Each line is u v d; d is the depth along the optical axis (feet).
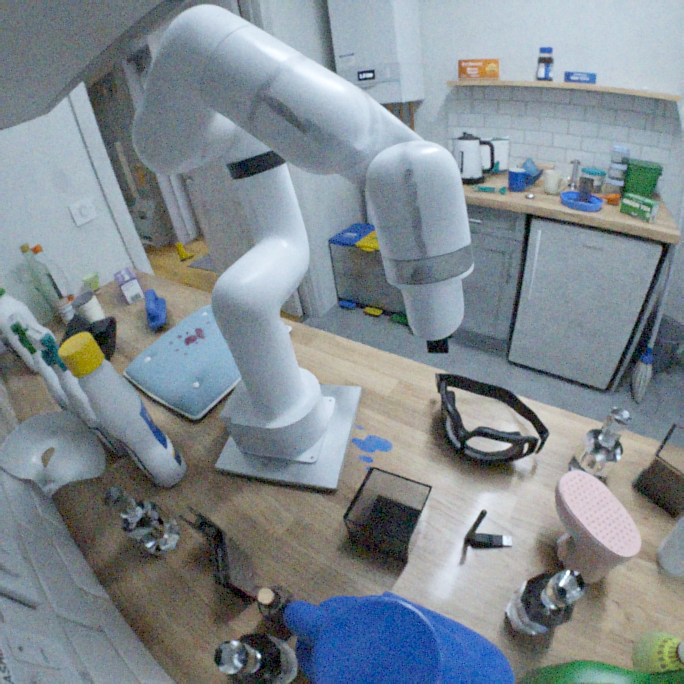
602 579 1.053
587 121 4.583
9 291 2.956
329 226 7.393
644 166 3.910
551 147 5.180
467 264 0.905
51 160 2.933
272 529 1.442
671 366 5.421
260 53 0.697
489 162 5.396
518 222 4.626
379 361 2.236
